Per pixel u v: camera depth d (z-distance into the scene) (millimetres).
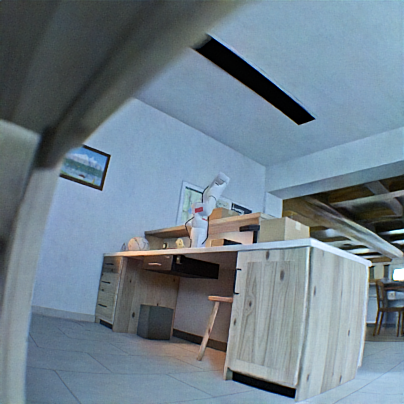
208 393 1208
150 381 1281
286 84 3125
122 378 1248
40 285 2671
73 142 414
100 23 296
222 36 2610
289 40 2523
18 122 530
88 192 3165
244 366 1368
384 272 11268
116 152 3455
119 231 3323
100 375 1222
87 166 3189
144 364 1598
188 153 4144
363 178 3982
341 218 7042
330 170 4146
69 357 1400
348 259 1541
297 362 1167
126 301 2701
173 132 4038
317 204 6319
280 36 2497
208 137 4437
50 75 389
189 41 316
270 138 4265
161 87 3468
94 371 1263
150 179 3693
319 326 1268
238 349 1429
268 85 3132
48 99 450
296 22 2304
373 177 3898
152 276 2921
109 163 3377
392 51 2309
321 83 3000
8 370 407
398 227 7788
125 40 321
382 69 2574
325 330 1299
